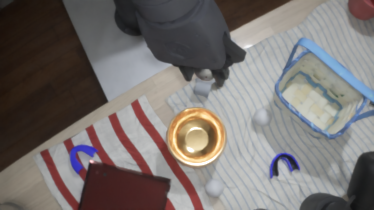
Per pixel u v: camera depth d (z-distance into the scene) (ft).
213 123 2.768
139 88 2.896
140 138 2.874
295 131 2.957
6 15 5.601
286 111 2.755
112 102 2.877
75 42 5.658
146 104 2.887
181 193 2.874
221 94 2.933
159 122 2.888
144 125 2.881
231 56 1.570
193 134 2.806
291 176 2.936
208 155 2.775
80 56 5.653
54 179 2.812
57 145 2.826
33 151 2.815
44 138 5.552
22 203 2.789
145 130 2.880
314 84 2.931
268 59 2.971
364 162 2.631
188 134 2.805
